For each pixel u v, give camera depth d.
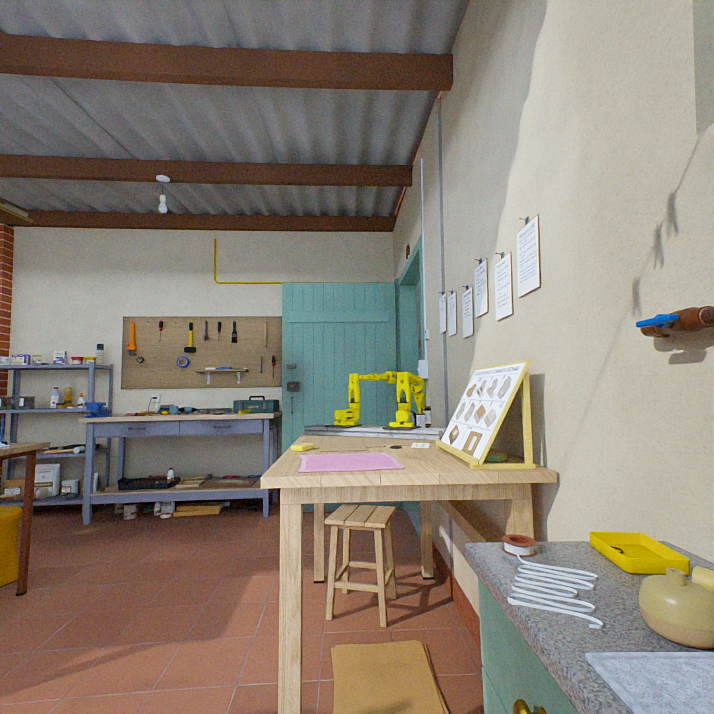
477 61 1.714
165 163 3.151
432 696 1.477
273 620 1.994
